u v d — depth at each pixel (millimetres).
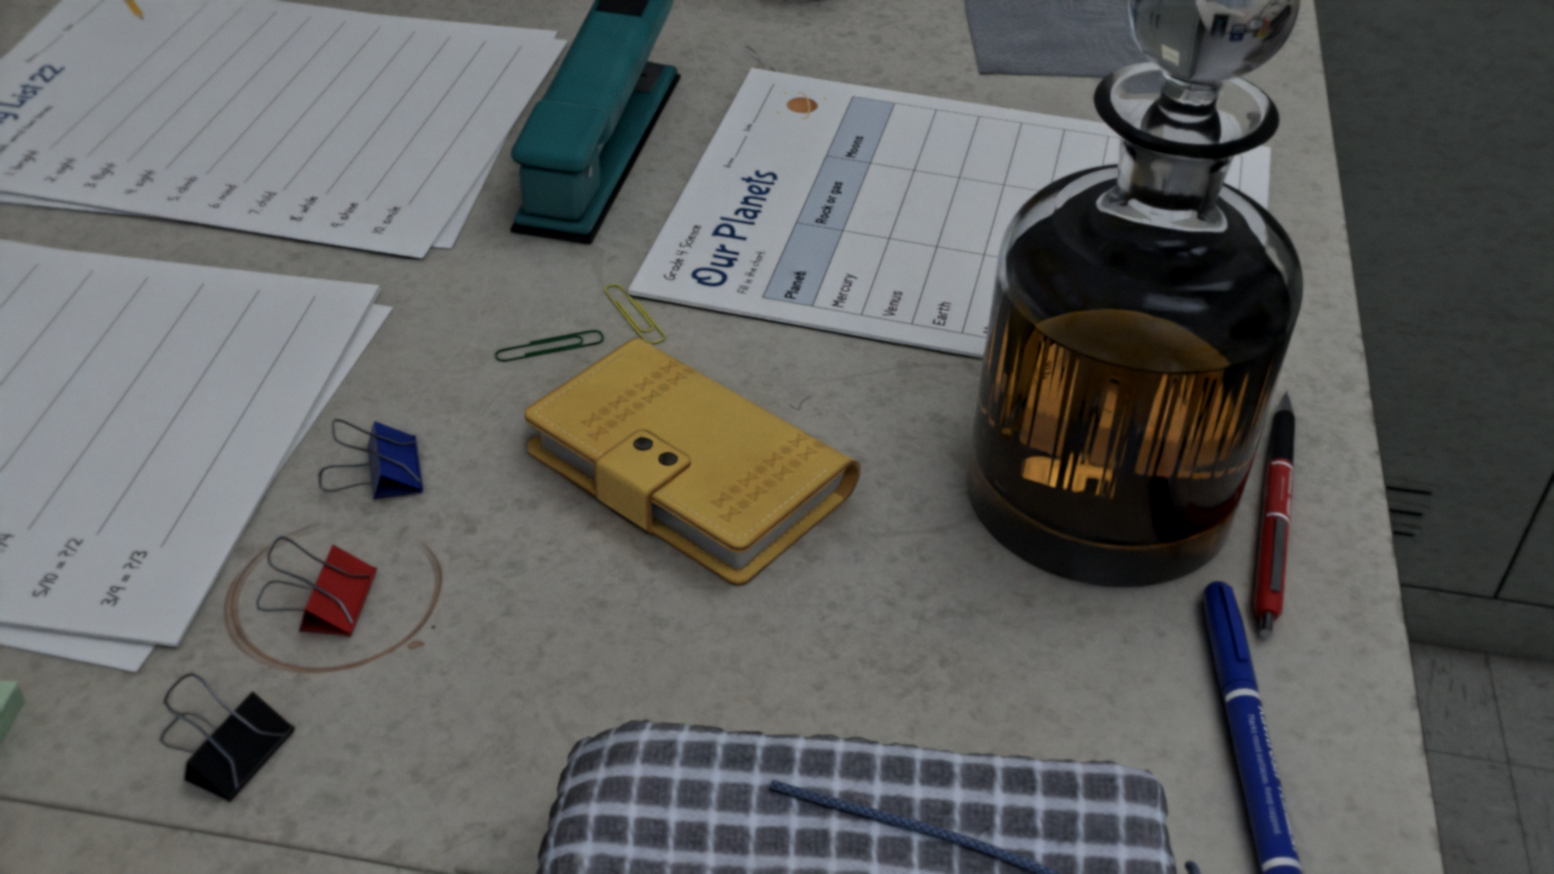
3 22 896
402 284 727
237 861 501
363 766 529
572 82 767
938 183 800
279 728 534
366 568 590
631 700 552
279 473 632
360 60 874
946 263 749
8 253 731
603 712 548
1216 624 572
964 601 591
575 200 743
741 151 817
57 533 601
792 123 839
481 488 629
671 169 806
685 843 432
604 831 433
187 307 706
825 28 923
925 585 597
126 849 503
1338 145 1422
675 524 608
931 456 651
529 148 731
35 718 540
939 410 672
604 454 612
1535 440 1589
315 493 624
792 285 732
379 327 703
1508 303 1495
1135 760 540
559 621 578
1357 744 548
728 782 440
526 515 618
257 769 524
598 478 613
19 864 498
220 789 515
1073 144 832
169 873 497
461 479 632
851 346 703
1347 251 769
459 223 763
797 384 682
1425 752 549
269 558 563
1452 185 1428
